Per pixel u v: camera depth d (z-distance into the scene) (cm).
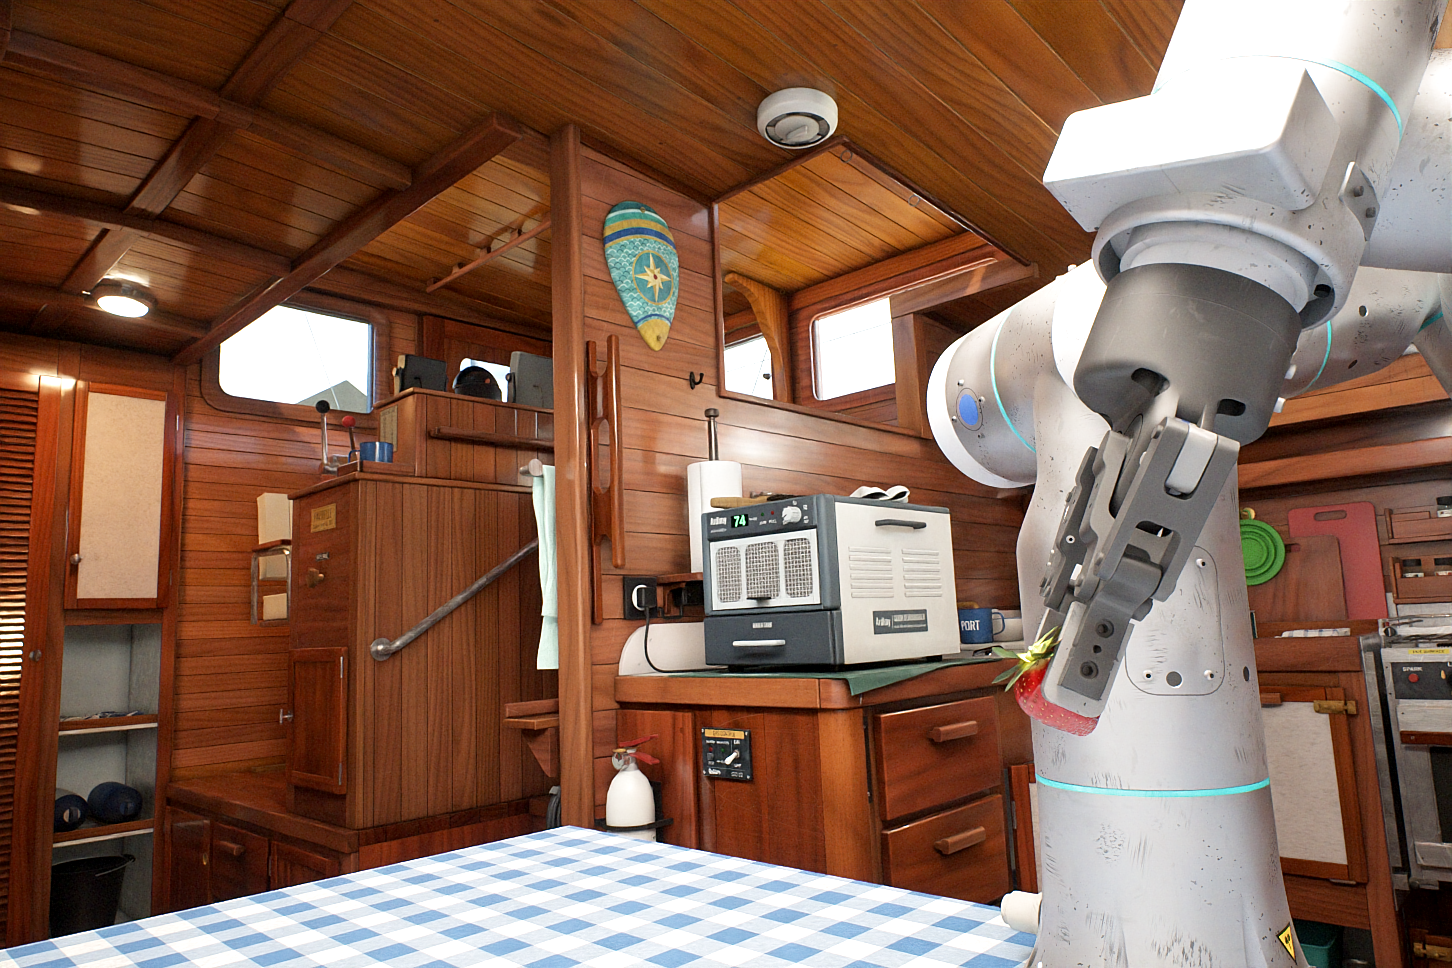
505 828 252.4
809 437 240.8
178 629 331.3
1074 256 255.1
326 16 160.3
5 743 286.3
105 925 313.7
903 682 157.6
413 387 252.3
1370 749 214.6
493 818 250.2
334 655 236.0
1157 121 35.3
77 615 305.8
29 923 284.5
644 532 196.0
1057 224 236.5
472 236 364.9
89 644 348.9
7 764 286.4
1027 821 180.1
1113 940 48.5
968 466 65.7
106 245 246.5
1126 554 32.1
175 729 326.4
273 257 254.8
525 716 188.0
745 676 160.4
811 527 159.7
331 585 245.0
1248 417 34.8
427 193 216.6
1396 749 213.6
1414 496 258.2
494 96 185.1
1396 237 42.7
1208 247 35.7
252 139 200.3
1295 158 31.8
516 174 319.3
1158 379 35.2
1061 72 176.7
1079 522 38.4
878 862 150.6
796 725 154.0
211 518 343.9
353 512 239.0
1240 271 35.1
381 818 230.6
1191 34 38.3
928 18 162.4
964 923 66.1
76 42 164.2
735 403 221.9
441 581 250.9
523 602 268.6
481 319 432.6
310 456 373.4
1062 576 38.5
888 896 73.4
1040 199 224.2
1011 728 187.5
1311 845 219.9
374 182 217.9
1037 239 244.7
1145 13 160.6
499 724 257.8
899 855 151.5
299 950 66.3
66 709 341.1
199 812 296.3
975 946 61.3
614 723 183.6
